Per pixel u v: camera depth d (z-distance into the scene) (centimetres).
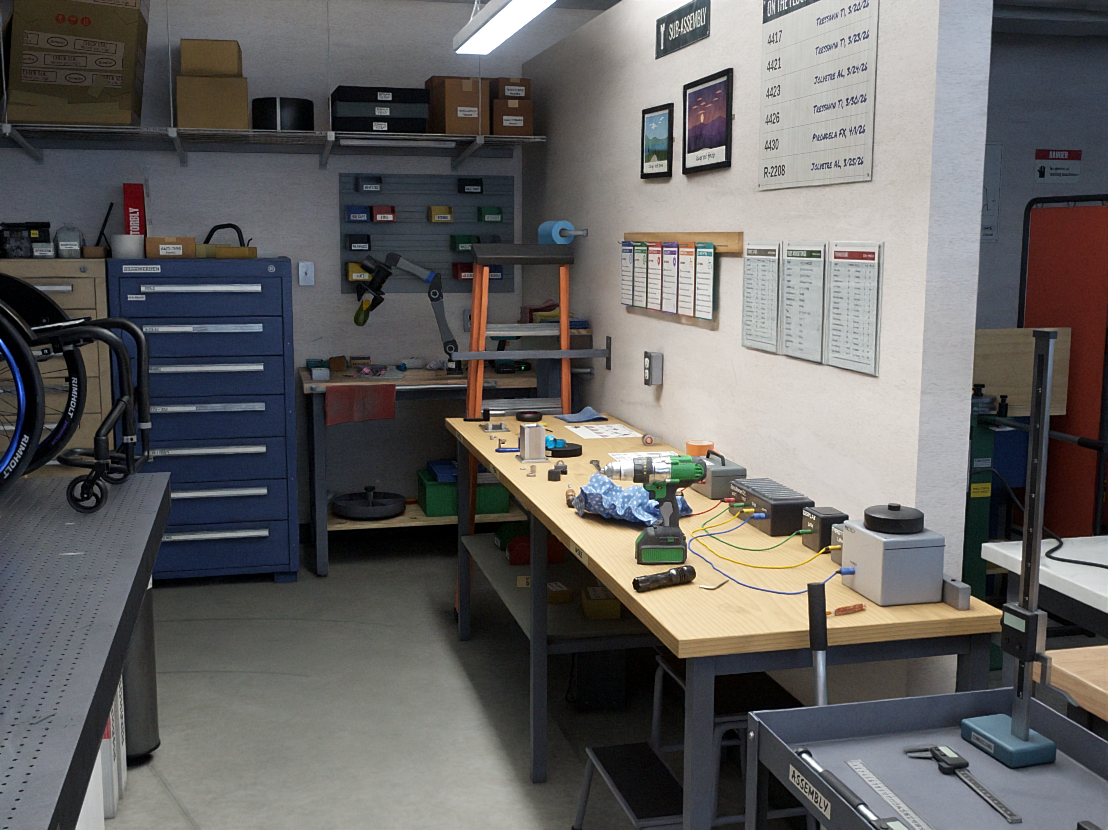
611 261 462.4
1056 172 683.3
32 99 490.1
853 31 271.9
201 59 524.2
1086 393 468.8
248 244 562.6
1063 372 471.4
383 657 444.5
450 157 601.0
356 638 465.3
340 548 599.5
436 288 552.3
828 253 287.4
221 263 511.0
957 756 171.6
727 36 344.2
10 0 544.2
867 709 181.4
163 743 368.5
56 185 559.6
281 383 524.2
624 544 269.6
